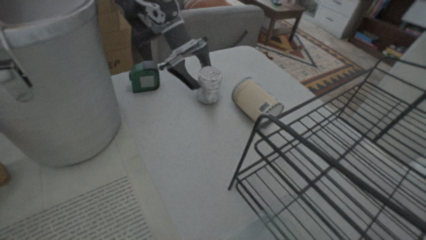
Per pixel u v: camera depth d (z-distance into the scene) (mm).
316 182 388
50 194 331
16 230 289
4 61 204
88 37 273
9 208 307
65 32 228
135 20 1864
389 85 1076
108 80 360
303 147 477
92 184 355
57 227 298
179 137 455
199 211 350
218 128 486
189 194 370
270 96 471
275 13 2144
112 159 395
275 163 413
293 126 521
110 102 376
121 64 1546
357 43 2919
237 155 441
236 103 523
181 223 332
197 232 326
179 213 344
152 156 414
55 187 340
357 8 2692
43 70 233
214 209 356
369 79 2285
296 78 2038
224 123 499
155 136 449
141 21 1860
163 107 511
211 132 476
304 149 473
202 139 459
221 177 401
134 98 521
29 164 361
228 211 356
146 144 431
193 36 1380
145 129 458
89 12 257
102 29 1567
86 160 385
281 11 2136
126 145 422
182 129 471
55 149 321
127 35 1404
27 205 313
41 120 273
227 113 524
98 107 340
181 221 335
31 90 239
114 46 1412
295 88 638
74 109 296
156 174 388
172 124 478
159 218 333
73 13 230
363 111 1250
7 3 246
